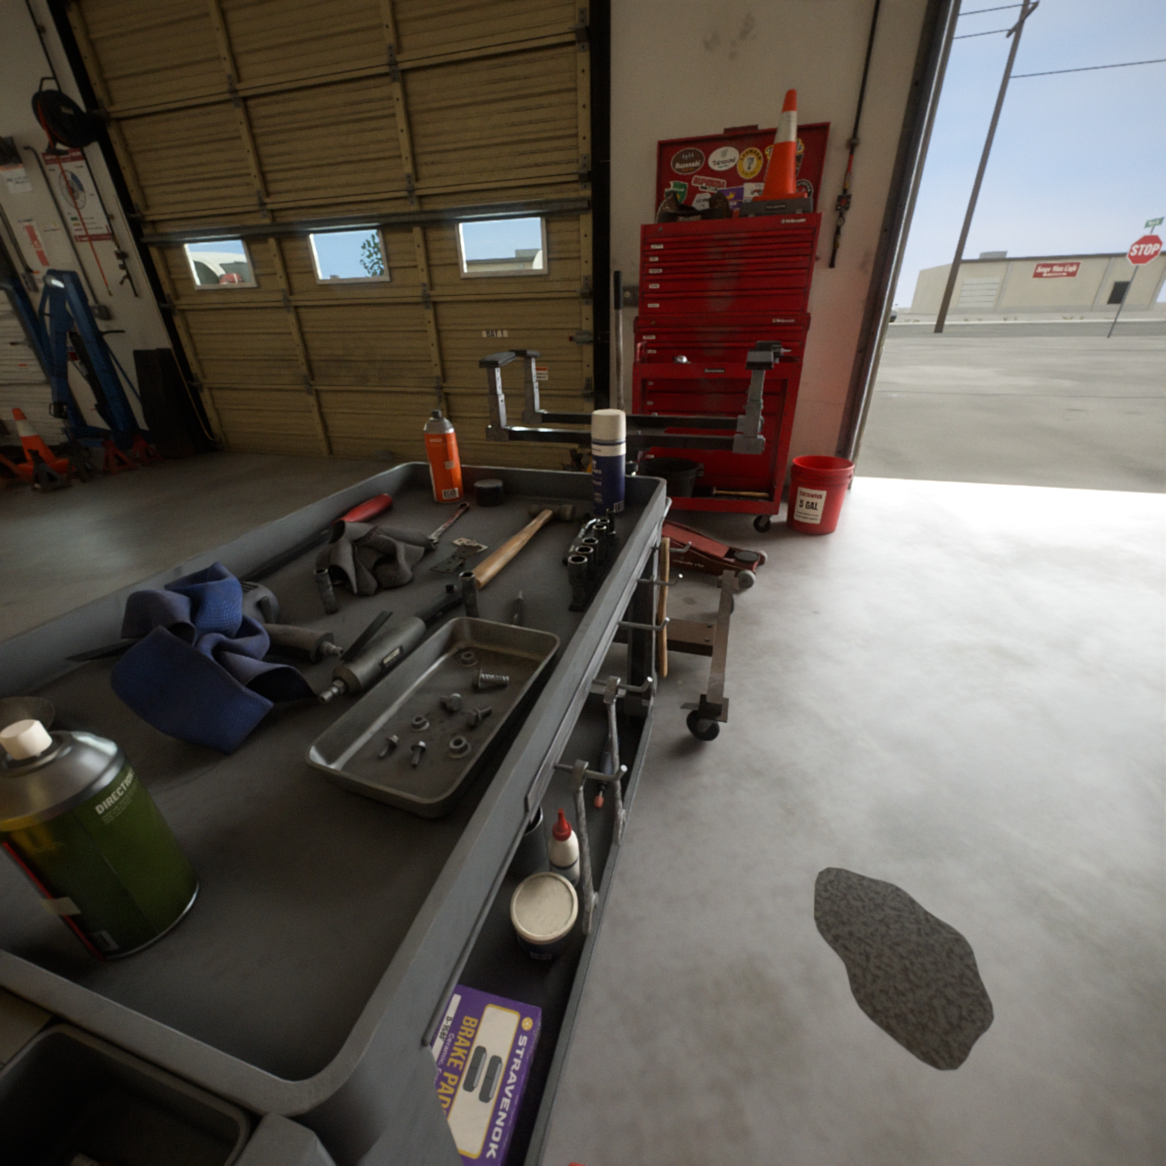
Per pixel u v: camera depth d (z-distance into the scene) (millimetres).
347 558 753
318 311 4036
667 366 2549
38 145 4101
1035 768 1392
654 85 2867
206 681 499
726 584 1996
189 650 502
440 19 2998
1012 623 2017
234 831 422
